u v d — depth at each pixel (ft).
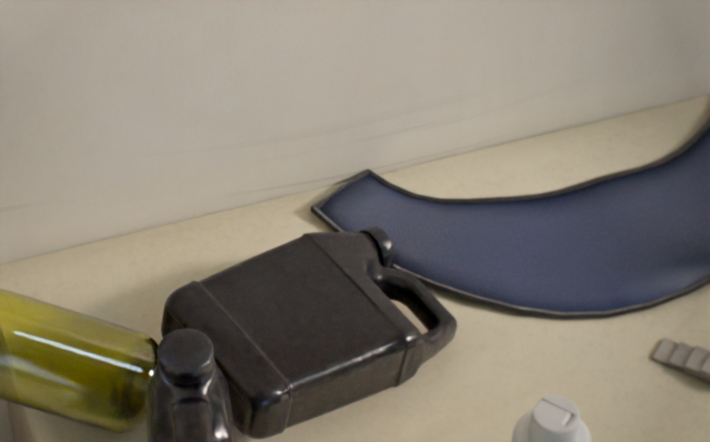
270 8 4.990
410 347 4.944
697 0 5.415
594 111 5.616
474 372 5.082
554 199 5.443
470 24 5.231
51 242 5.359
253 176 5.403
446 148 5.547
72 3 4.795
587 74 5.498
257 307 4.951
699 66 5.609
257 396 4.761
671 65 5.572
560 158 5.552
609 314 5.174
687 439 4.932
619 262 5.281
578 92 5.540
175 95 5.107
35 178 5.173
